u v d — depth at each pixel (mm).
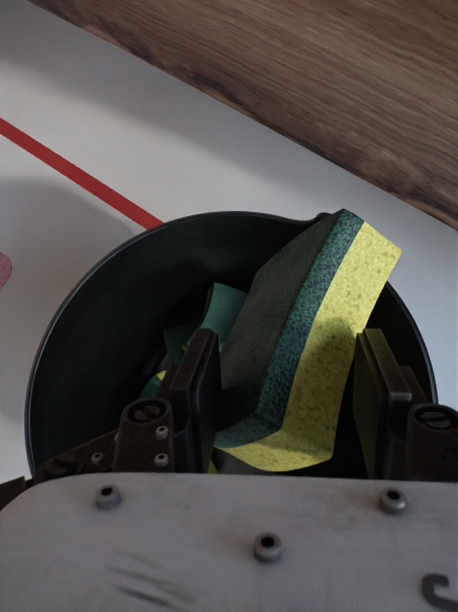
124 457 94
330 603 52
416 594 53
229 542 62
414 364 383
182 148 691
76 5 713
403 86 477
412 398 118
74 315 409
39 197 683
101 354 466
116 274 425
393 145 563
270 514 67
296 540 62
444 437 95
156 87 724
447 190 573
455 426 101
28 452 364
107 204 673
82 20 742
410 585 54
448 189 571
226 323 495
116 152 696
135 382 552
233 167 677
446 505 68
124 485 76
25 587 57
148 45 695
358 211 646
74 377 431
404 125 524
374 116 541
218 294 502
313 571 57
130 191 677
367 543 61
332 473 494
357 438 492
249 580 56
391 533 63
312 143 659
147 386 513
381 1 408
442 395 572
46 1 757
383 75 481
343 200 652
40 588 57
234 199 663
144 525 66
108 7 668
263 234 435
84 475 80
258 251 461
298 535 63
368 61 477
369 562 58
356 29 451
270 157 678
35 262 655
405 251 626
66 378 420
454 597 53
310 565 58
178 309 545
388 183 633
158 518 68
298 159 674
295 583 55
